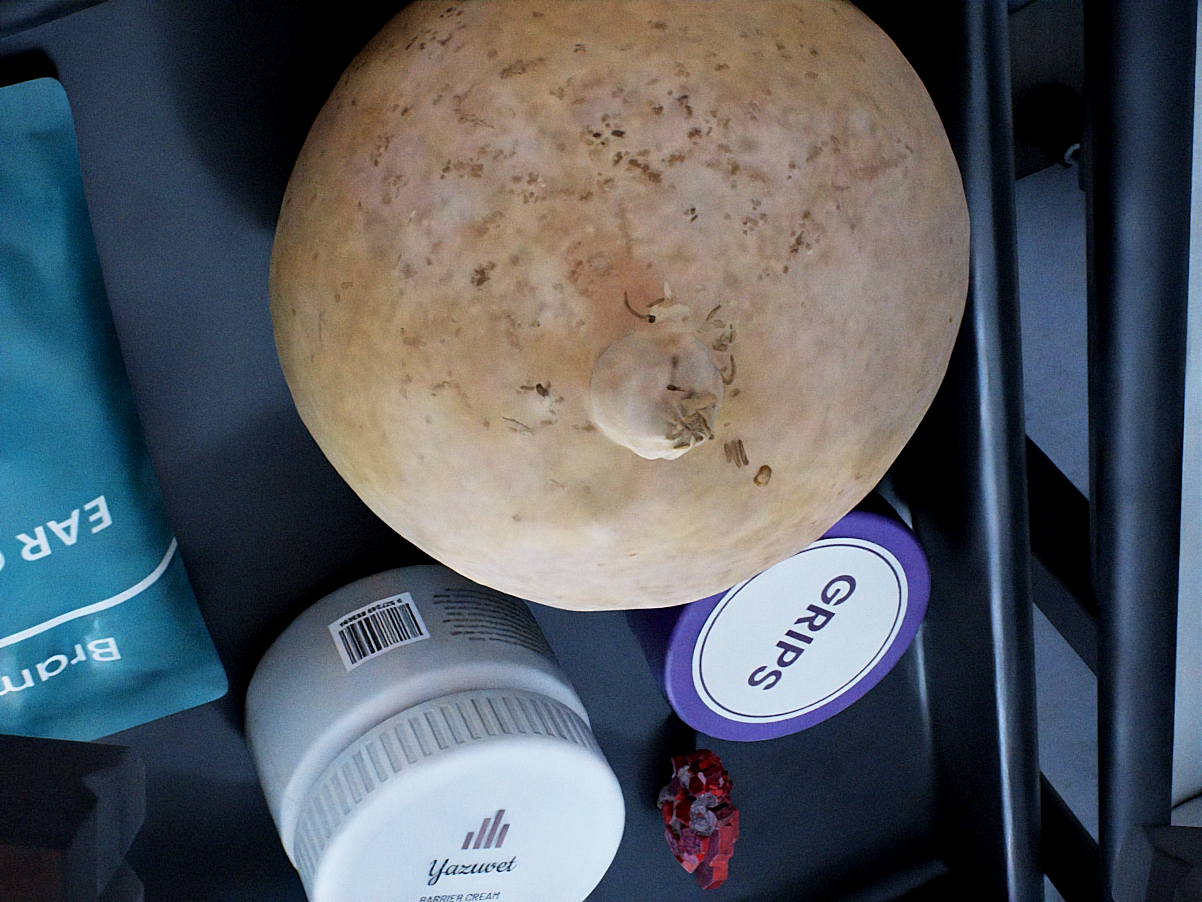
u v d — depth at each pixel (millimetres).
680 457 294
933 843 561
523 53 286
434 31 295
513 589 328
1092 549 630
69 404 344
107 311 348
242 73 338
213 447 382
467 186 285
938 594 478
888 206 298
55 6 277
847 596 439
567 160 281
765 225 287
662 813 499
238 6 330
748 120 287
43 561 358
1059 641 1186
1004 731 477
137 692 403
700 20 289
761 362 291
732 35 290
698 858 488
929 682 511
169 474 382
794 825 531
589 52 285
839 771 525
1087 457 1295
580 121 282
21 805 105
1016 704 469
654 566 313
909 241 302
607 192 281
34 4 276
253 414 381
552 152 282
